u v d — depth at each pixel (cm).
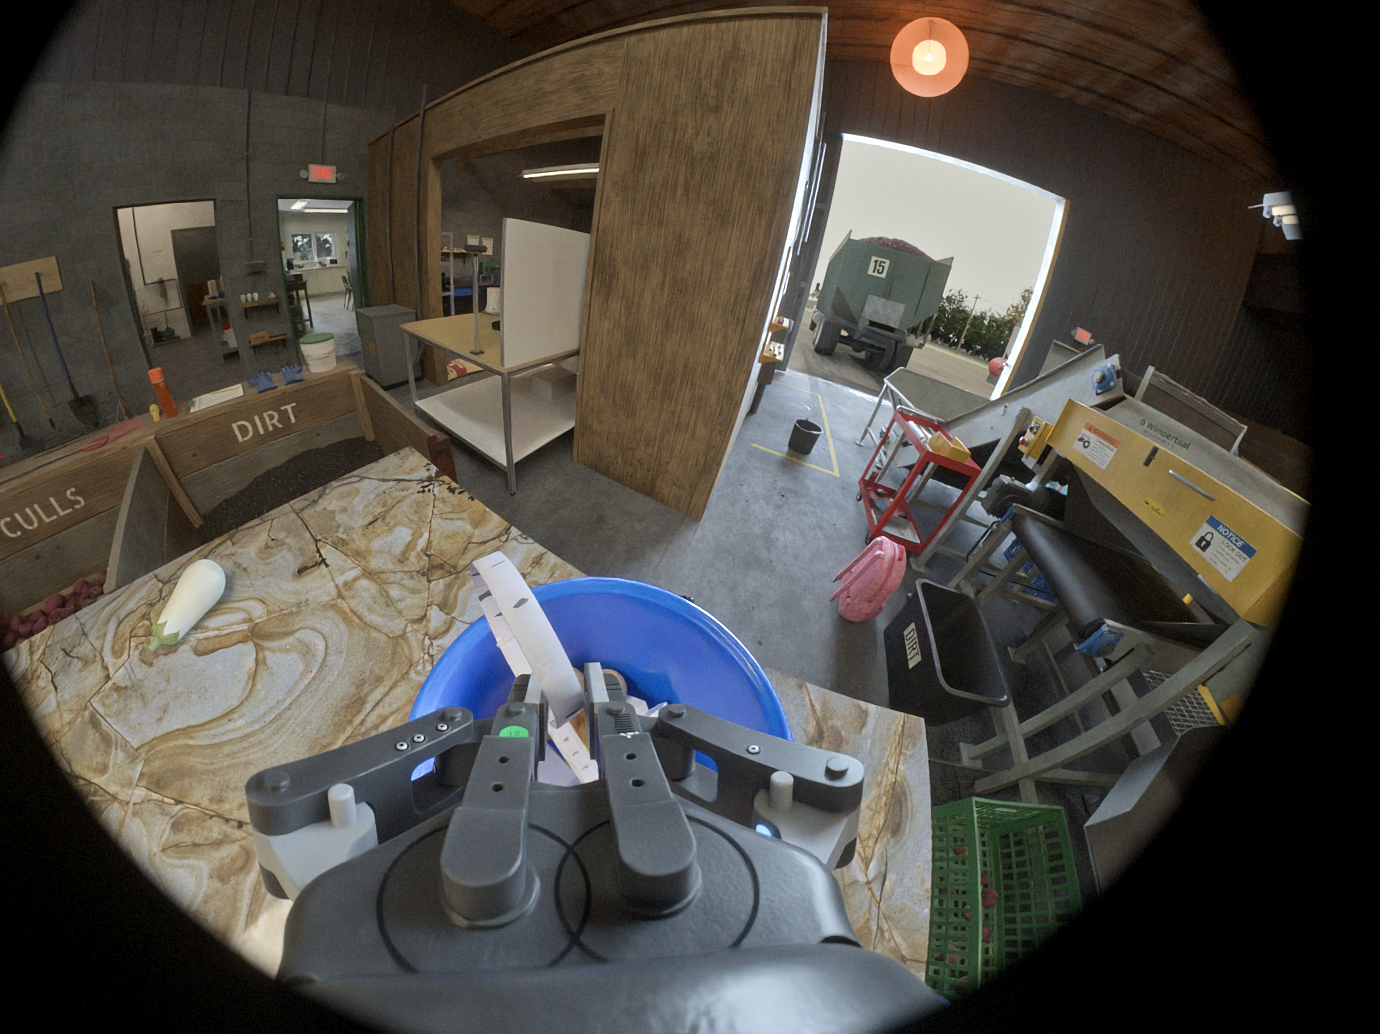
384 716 24.2
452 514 59.1
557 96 142.7
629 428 192.1
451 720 5.6
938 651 95.8
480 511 61.6
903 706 75.6
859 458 285.9
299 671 24.0
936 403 263.6
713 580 147.8
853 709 31.1
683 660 25.3
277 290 234.3
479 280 456.9
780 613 130.8
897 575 109.6
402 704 26.4
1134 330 180.1
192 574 21.8
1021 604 113.9
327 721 20.5
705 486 177.8
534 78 144.5
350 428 154.4
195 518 75.1
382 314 250.9
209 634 20.4
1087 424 58.1
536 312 152.1
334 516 49.7
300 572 36.8
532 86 147.1
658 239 145.9
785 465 259.2
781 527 188.3
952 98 248.2
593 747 7.0
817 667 104.1
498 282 487.8
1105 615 30.3
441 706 14.7
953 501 224.8
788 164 107.1
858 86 311.8
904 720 27.7
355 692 25.3
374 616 35.8
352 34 174.8
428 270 250.3
